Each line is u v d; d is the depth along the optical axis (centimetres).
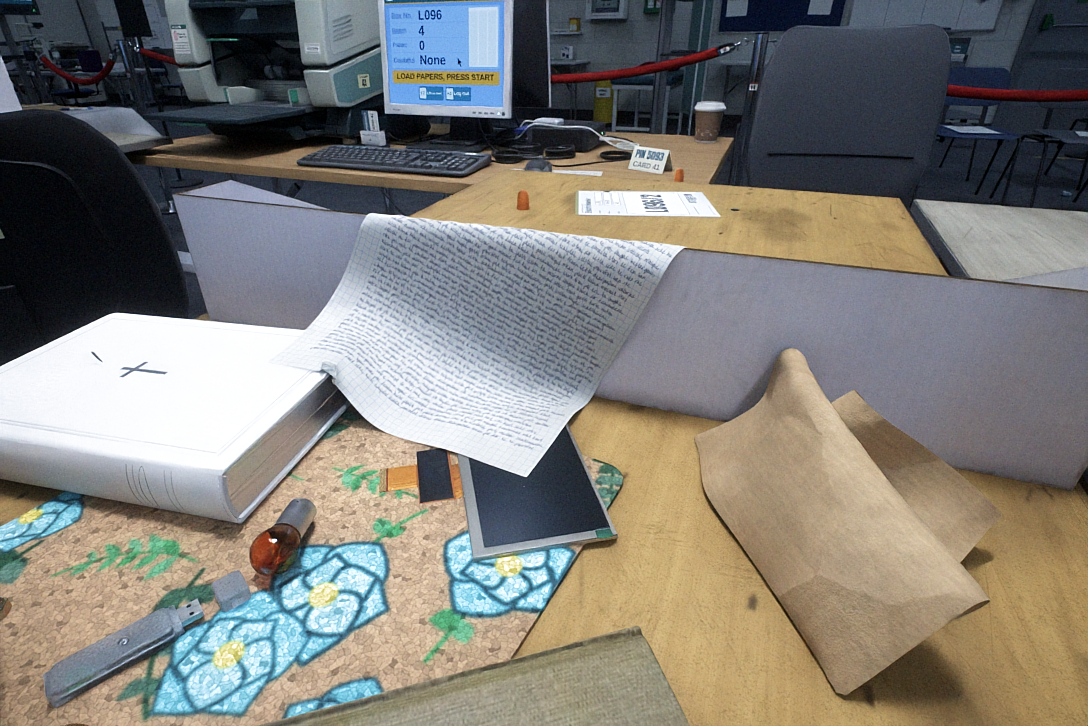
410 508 32.3
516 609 26.5
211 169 146.6
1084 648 24.9
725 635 25.6
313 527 31.1
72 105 923.9
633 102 703.0
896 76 133.1
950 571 21.9
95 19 963.1
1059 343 30.3
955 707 22.8
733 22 626.8
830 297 33.4
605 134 177.8
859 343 34.0
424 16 145.8
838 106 138.1
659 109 437.4
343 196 407.2
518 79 163.5
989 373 32.1
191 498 30.1
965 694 23.2
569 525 30.7
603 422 39.7
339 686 23.5
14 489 34.4
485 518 31.2
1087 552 29.4
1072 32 543.6
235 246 49.1
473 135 161.6
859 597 23.4
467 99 149.3
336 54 149.3
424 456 36.1
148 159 153.5
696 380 38.9
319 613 26.5
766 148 144.4
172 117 145.2
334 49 148.2
